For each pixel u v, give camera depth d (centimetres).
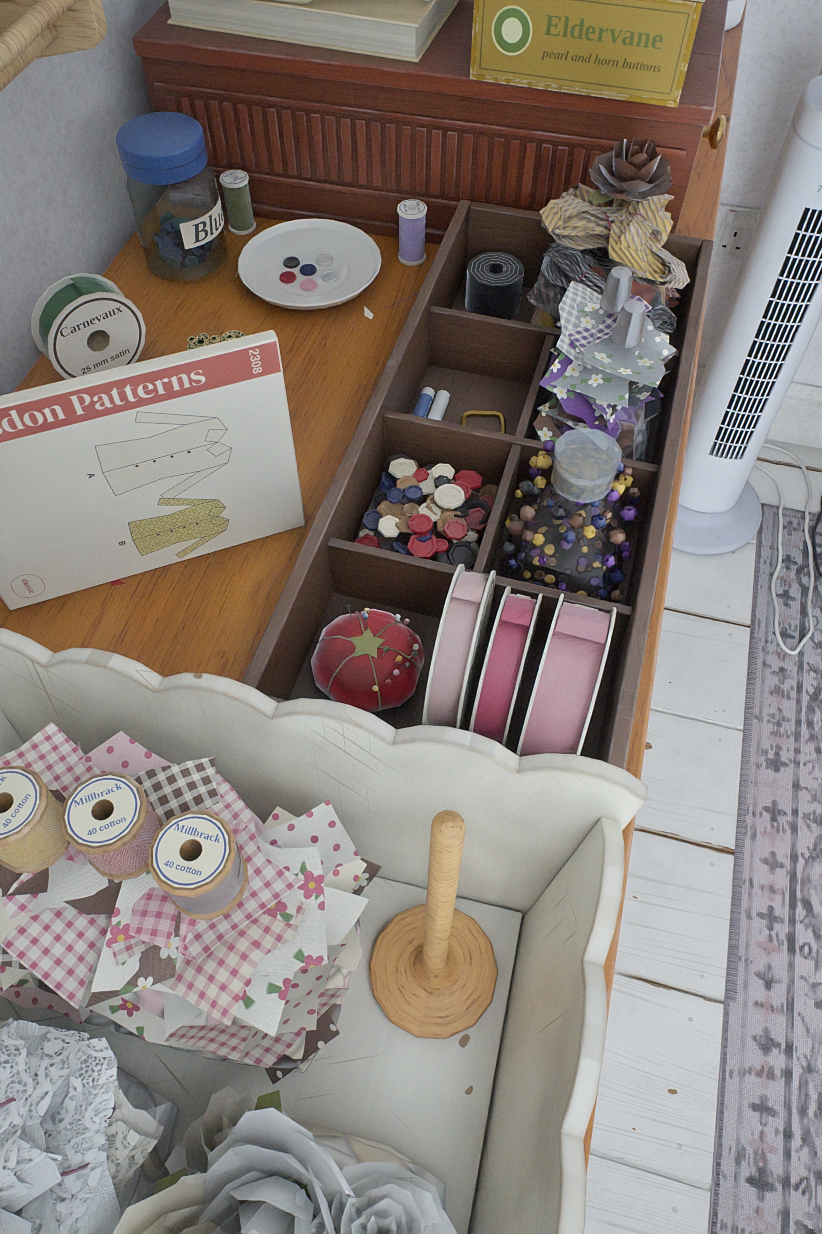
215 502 54.7
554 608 50.3
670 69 60.9
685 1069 111.0
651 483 55.6
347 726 37.1
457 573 45.5
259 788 42.2
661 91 62.2
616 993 116.0
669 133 65.3
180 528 55.4
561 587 50.7
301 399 66.5
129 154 65.8
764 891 122.8
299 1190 29.1
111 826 30.2
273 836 35.5
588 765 35.7
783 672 142.3
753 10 118.0
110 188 77.3
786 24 118.3
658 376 51.7
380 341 70.2
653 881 124.2
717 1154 105.8
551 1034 34.8
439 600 53.0
